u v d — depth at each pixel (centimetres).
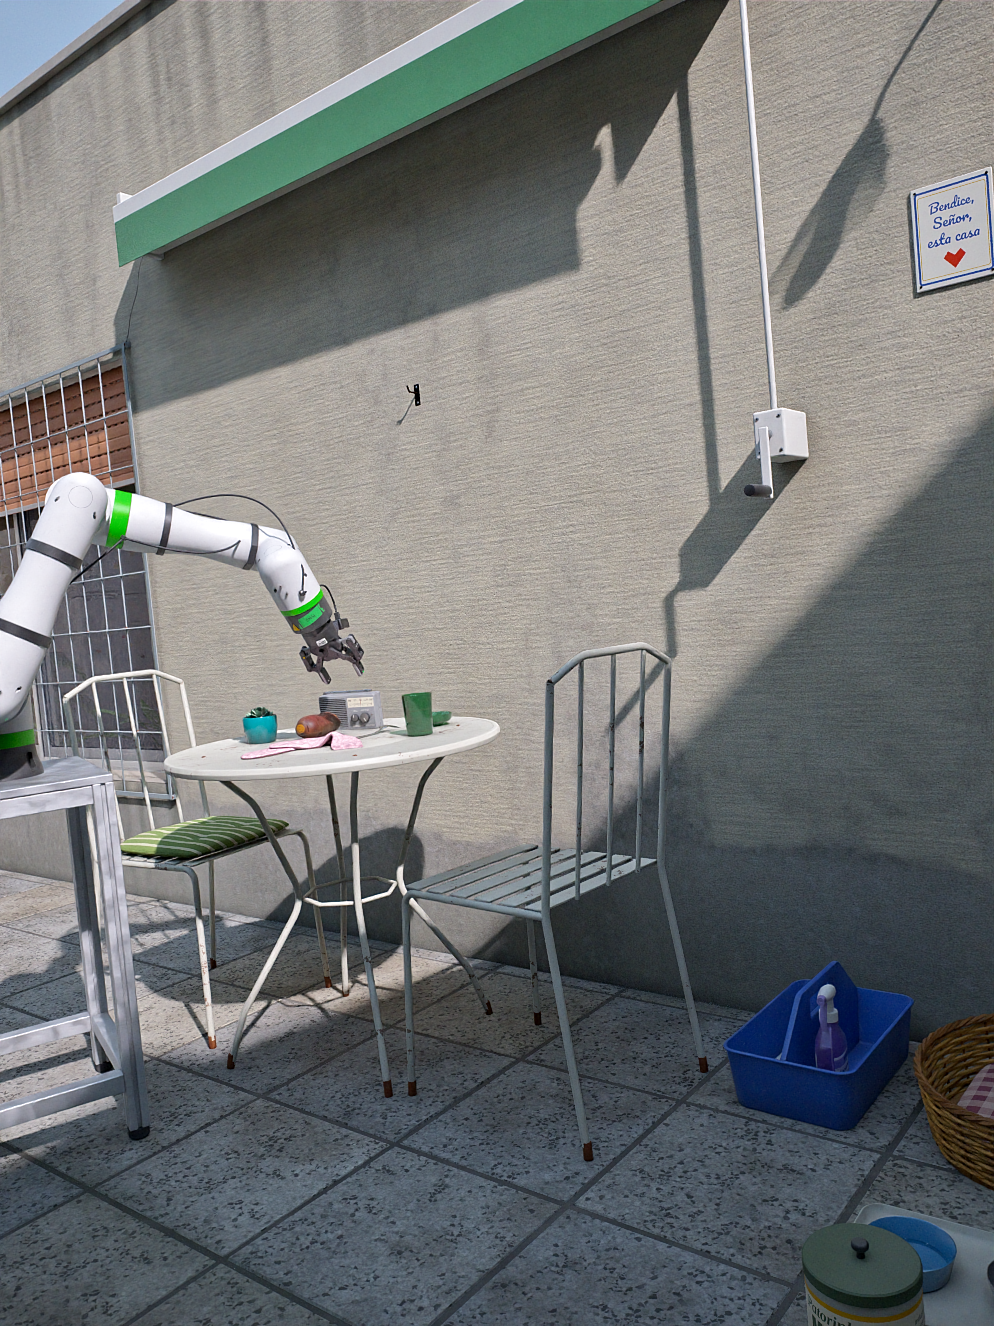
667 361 240.9
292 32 306.5
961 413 202.8
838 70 211.1
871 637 217.7
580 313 254.3
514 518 272.6
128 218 333.6
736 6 223.0
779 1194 169.8
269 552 222.9
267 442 330.6
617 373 249.4
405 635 301.0
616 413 250.6
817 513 222.4
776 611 230.2
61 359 400.5
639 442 247.5
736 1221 163.7
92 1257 169.7
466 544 283.6
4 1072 246.3
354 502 308.9
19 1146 209.4
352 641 233.6
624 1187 175.8
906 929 218.9
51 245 397.4
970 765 207.9
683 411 239.6
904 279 207.0
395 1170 187.7
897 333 208.8
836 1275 126.5
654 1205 169.9
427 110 253.8
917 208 203.7
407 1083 221.6
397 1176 185.6
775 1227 161.3
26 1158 204.7
